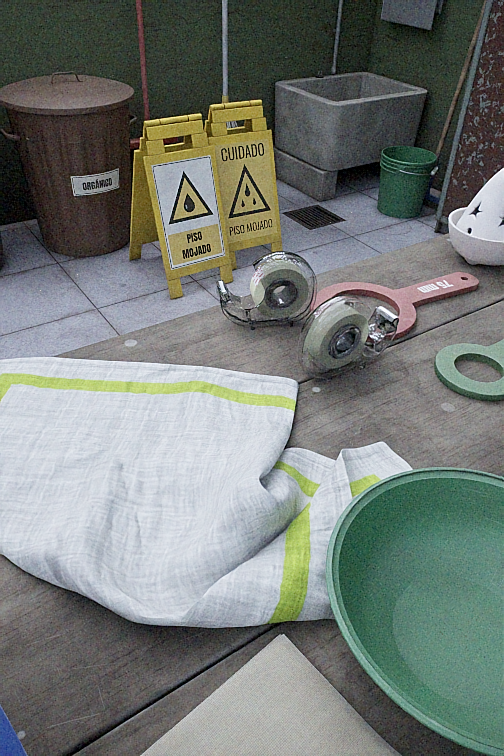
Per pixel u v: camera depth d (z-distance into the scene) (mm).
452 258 742
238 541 359
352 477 443
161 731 304
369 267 715
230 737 296
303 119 2875
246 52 2830
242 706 308
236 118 2193
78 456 447
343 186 3148
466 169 2463
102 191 2259
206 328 598
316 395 521
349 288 657
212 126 2157
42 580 369
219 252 2224
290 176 3096
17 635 341
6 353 1880
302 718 304
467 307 649
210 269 2368
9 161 2493
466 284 674
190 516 407
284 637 338
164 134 1988
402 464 448
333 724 303
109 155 2206
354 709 309
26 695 316
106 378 527
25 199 2613
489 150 2348
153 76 2643
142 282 2267
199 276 2320
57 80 2195
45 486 426
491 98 2271
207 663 334
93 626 347
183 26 2601
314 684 318
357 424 493
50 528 385
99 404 499
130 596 350
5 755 247
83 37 2401
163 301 2163
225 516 364
